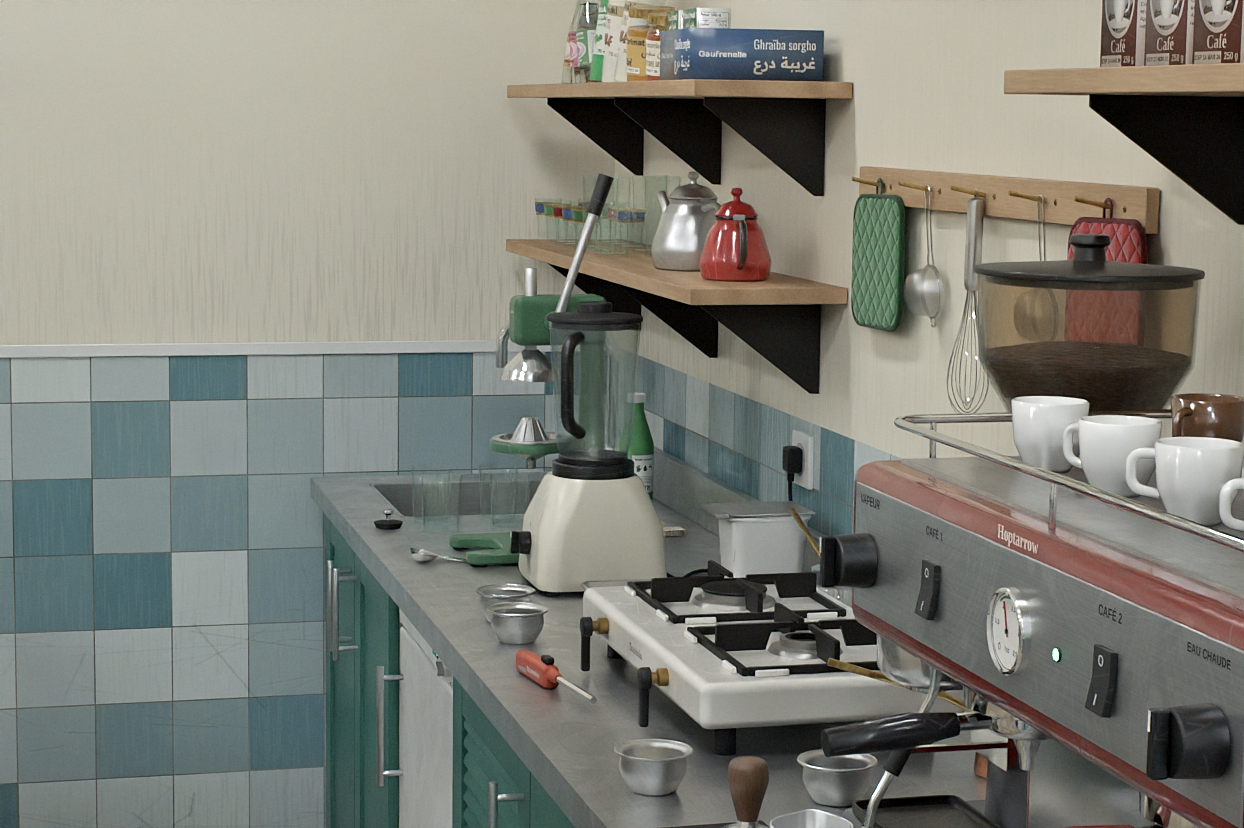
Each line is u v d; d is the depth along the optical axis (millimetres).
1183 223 2560
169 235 4697
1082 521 1700
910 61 3313
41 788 4768
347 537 4280
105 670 4770
